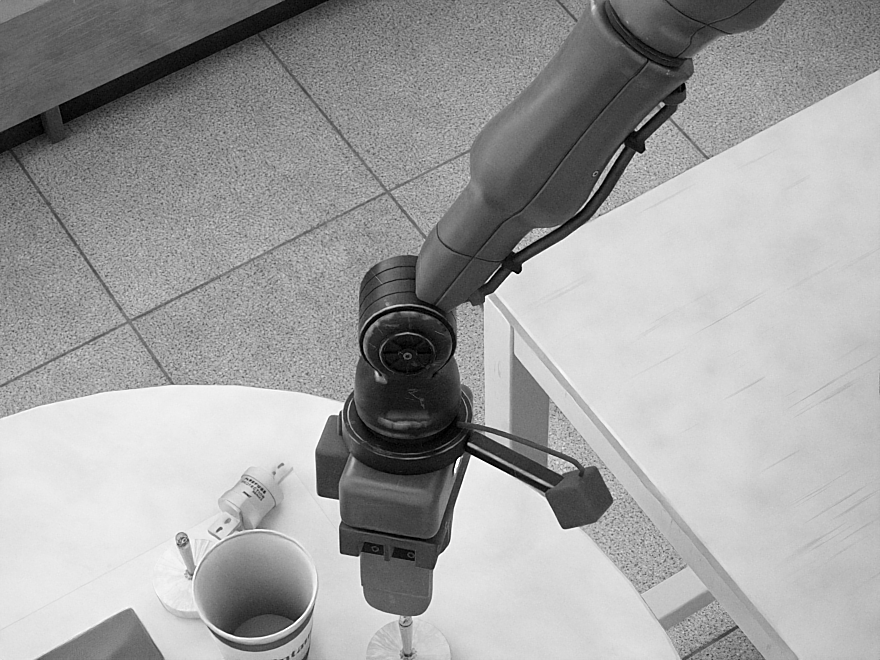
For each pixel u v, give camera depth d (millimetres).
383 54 2590
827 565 1322
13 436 1386
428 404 1110
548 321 1436
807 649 1289
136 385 2313
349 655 1288
